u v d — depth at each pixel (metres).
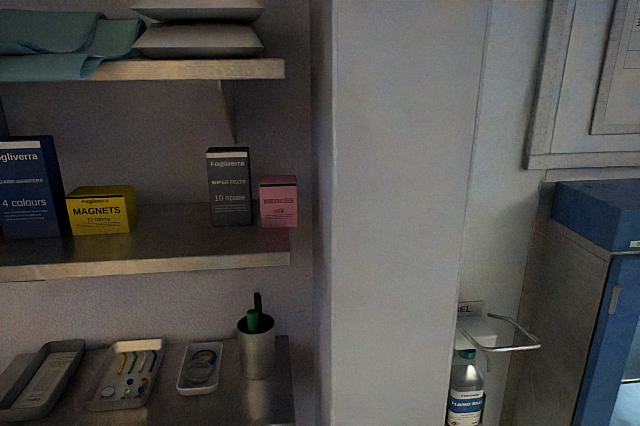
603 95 0.802
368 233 0.517
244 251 0.588
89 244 0.613
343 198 0.499
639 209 0.703
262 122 0.757
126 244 0.612
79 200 0.627
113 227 0.646
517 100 0.795
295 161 0.786
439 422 0.629
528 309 0.948
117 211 0.639
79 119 0.722
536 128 0.799
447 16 0.446
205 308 0.864
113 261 0.564
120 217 0.642
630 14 0.758
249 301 0.870
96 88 0.710
